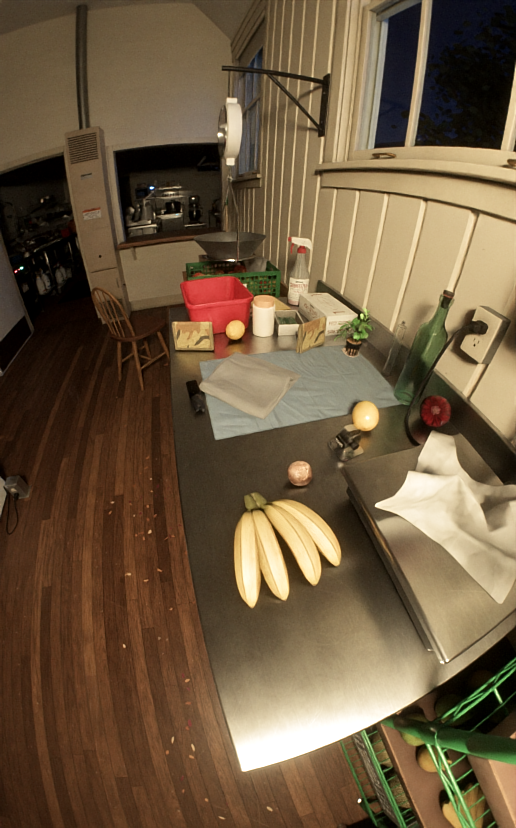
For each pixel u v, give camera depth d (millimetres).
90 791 455
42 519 1283
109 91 1421
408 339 817
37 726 585
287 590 367
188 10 964
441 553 353
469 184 434
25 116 1230
